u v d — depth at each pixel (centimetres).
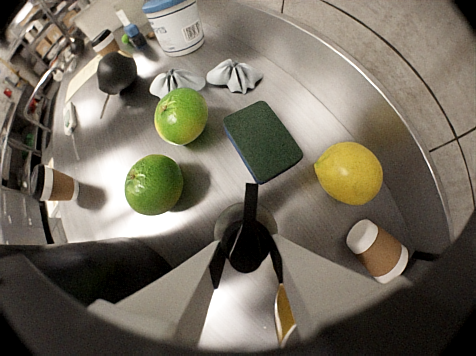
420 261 13.7
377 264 12.9
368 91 14.0
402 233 17.4
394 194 18.3
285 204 20.1
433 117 8.1
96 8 21.7
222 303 17.4
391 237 13.4
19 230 49.9
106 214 20.8
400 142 13.5
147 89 25.9
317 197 20.0
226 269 18.6
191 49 26.7
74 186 20.5
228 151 22.0
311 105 23.2
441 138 8.0
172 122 16.7
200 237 19.7
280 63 24.3
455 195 7.3
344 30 11.9
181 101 16.6
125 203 21.1
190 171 21.7
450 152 7.1
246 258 6.5
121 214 20.8
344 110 19.8
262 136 18.9
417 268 13.3
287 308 10.0
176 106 16.5
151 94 25.4
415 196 13.9
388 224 18.2
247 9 18.5
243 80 21.9
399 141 13.6
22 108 82.0
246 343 15.4
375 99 13.8
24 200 71.2
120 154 23.0
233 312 17.0
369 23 8.4
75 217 20.9
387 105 12.6
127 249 15.3
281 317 9.7
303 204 20.0
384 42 8.7
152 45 30.0
